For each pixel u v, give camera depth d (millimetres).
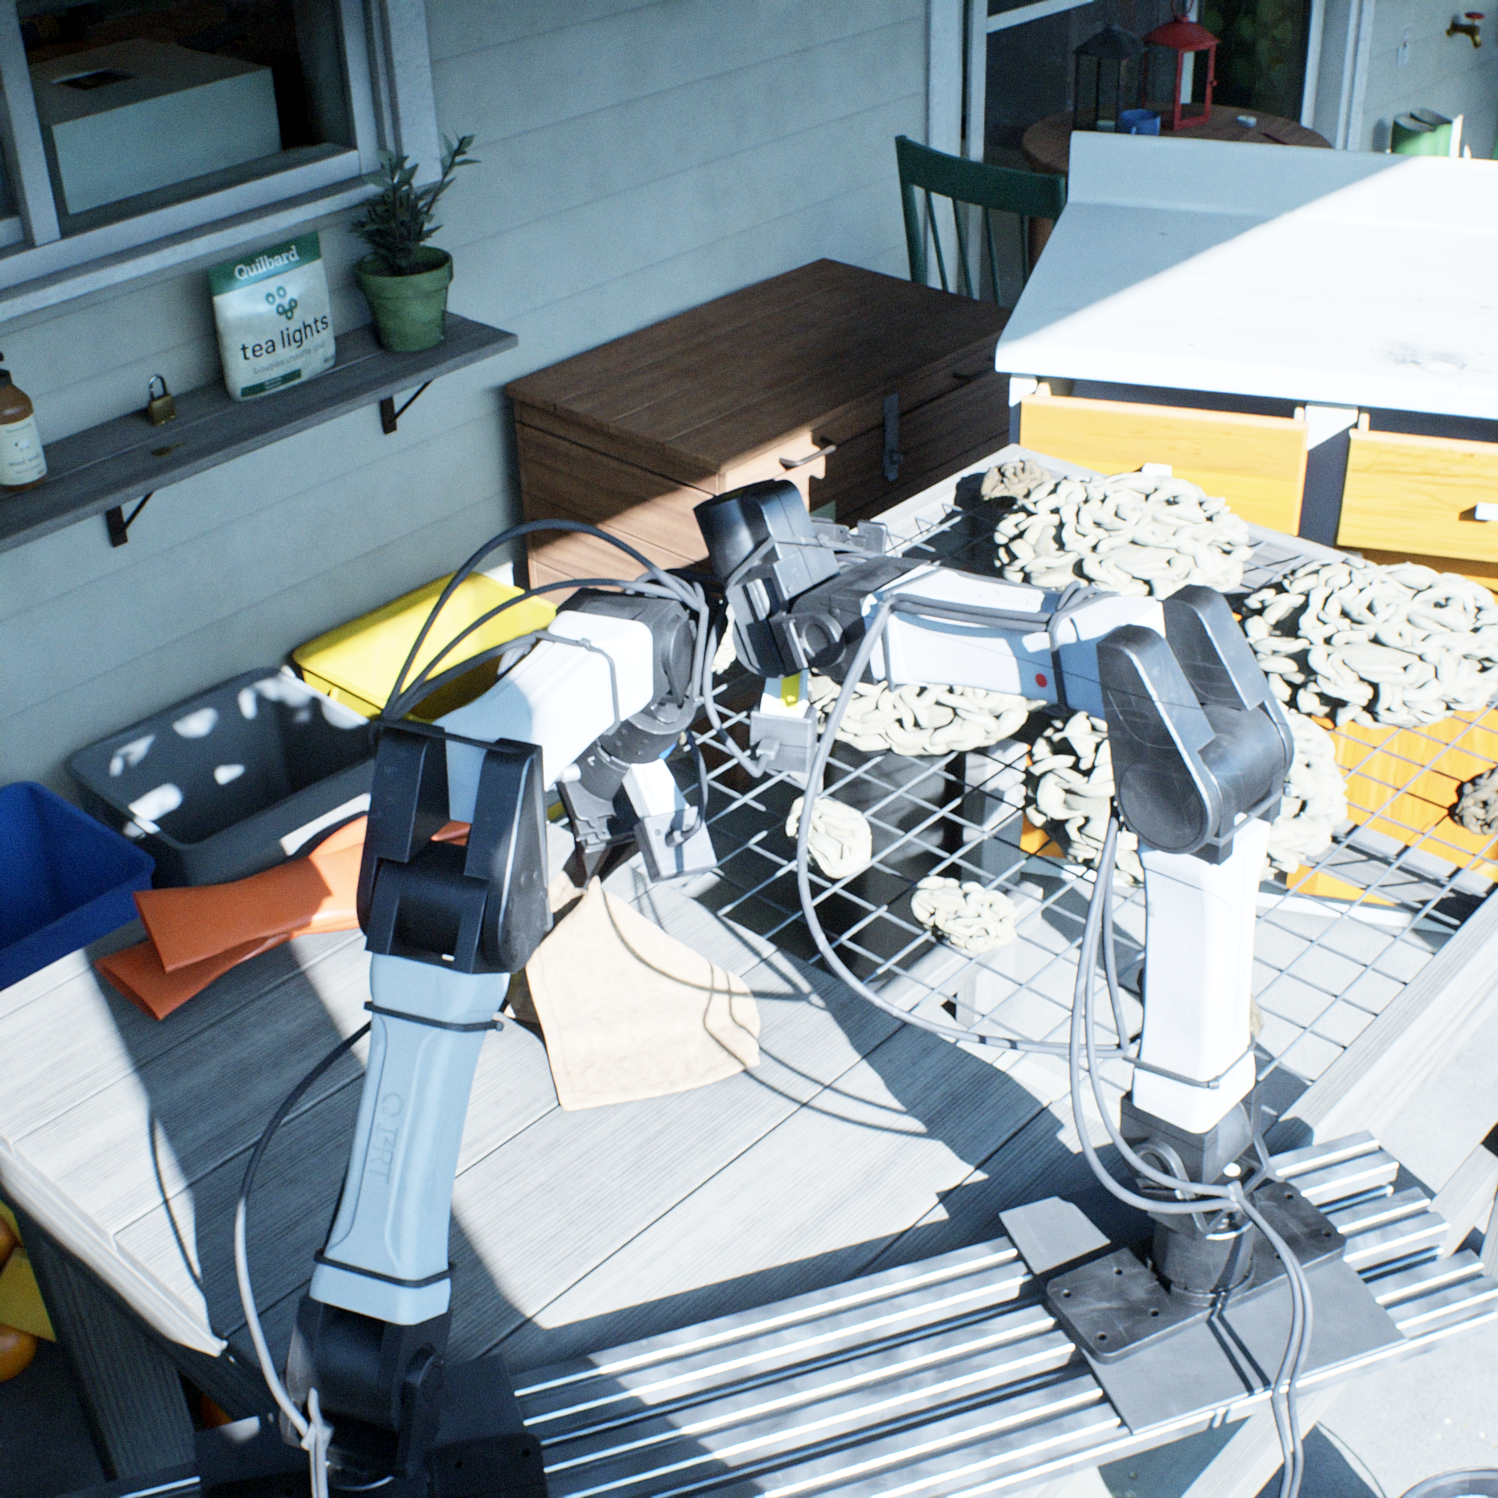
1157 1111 1202
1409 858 1754
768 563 1258
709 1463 1192
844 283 3640
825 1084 1525
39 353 2718
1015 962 2979
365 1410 1074
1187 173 3031
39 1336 2417
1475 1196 2241
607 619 1248
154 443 2754
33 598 2848
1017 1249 1320
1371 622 1899
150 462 2700
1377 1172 1371
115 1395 1814
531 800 1082
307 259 2881
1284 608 1956
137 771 3045
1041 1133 1471
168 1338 1421
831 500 3234
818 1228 1399
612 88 3325
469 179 3174
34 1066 1563
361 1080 1541
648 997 1530
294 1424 1106
